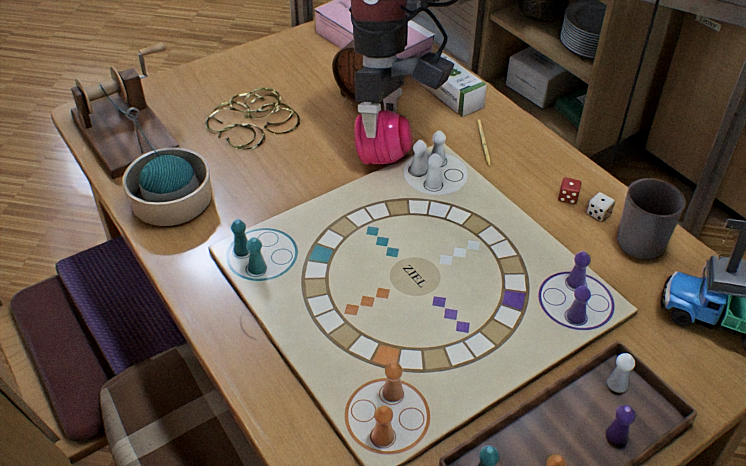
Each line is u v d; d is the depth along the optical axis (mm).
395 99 1310
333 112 1419
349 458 927
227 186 1272
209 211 1229
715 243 2213
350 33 1523
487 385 988
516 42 2539
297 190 1267
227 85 1478
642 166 2453
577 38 2173
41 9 3120
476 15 2389
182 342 1311
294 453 931
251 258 1104
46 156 2464
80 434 1229
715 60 2053
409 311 1073
